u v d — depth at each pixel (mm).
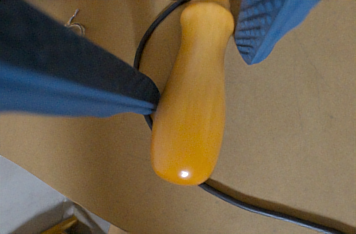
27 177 757
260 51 68
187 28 80
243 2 56
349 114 80
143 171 104
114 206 106
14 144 137
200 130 64
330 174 79
